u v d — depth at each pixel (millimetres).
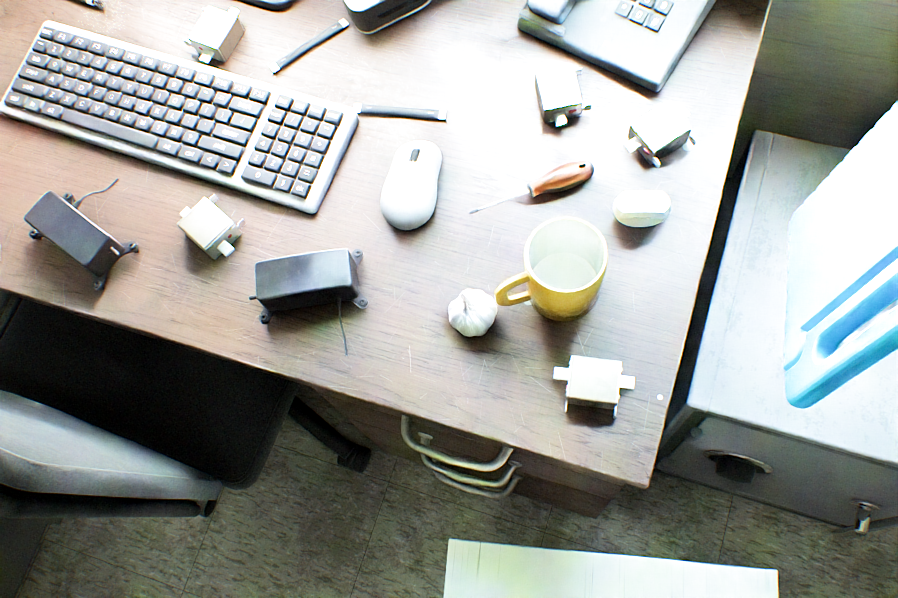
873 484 1108
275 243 948
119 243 940
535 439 849
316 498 1584
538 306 866
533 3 952
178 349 1207
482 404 866
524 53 993
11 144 1028
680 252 895
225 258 949
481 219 931
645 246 902
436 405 870
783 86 1297
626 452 835
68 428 977
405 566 1528
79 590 1575
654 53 943
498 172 947
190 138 979
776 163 1110
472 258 918
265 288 876
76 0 1088
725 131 934
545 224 820
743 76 954
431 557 1528
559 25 964
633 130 917
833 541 1467
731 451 1190
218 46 1007
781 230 1080
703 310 1125
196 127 989
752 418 1010
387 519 1558
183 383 1185
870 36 1142
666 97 955
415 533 1544
